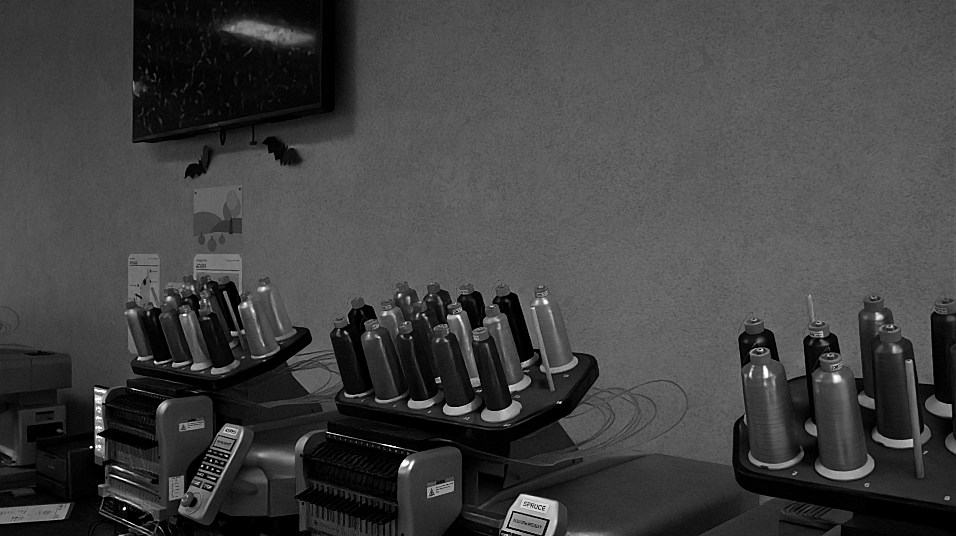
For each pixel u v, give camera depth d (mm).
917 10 1644
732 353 1904
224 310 2204
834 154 1753
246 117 2936
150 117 3380
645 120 2047
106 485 2006
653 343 2036
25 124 4546
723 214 1916
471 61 2416
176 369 2026
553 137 2228
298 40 2740
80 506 3232
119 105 3823
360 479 1422
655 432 2033
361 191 2730
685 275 1979
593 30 2144
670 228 2005
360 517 1359
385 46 2653
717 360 1927
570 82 2191
